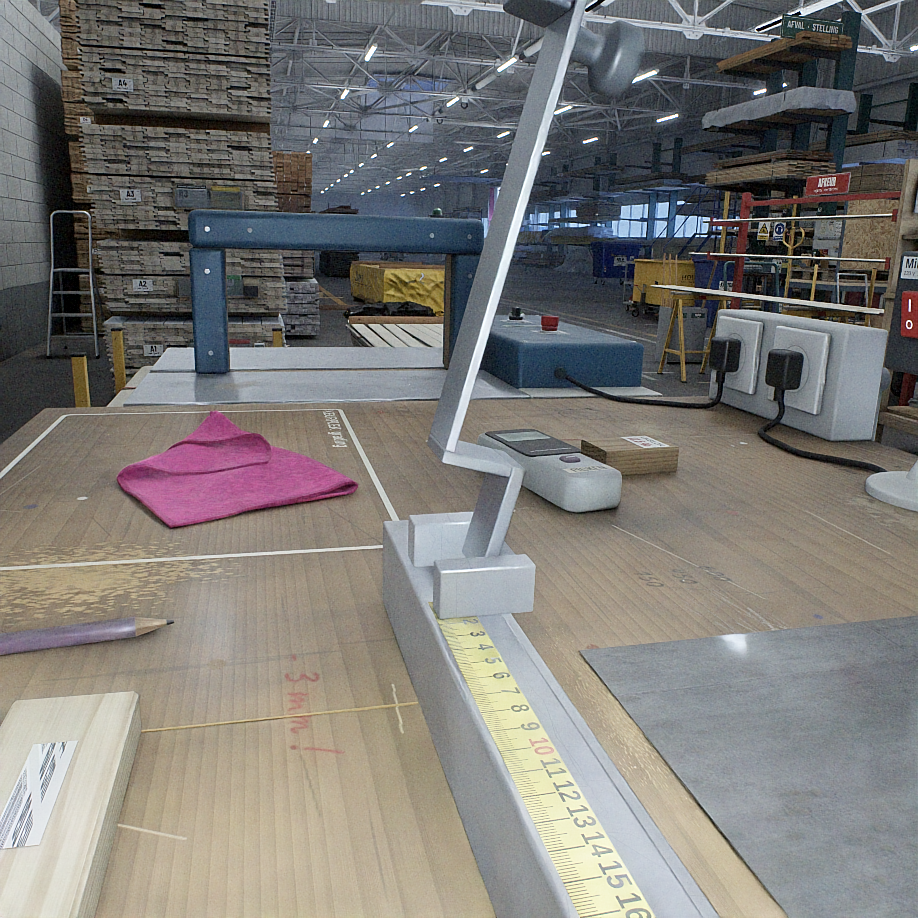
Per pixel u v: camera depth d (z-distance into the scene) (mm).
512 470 315
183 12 4050
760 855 250
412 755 297
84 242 8490
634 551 505
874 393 814
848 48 13115
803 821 265
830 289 9710
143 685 337
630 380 1113
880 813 270
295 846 250
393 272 12486
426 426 834
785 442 811
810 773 290
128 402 910
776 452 769
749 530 549
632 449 672
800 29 13016
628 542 520
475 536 338
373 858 246
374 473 656
